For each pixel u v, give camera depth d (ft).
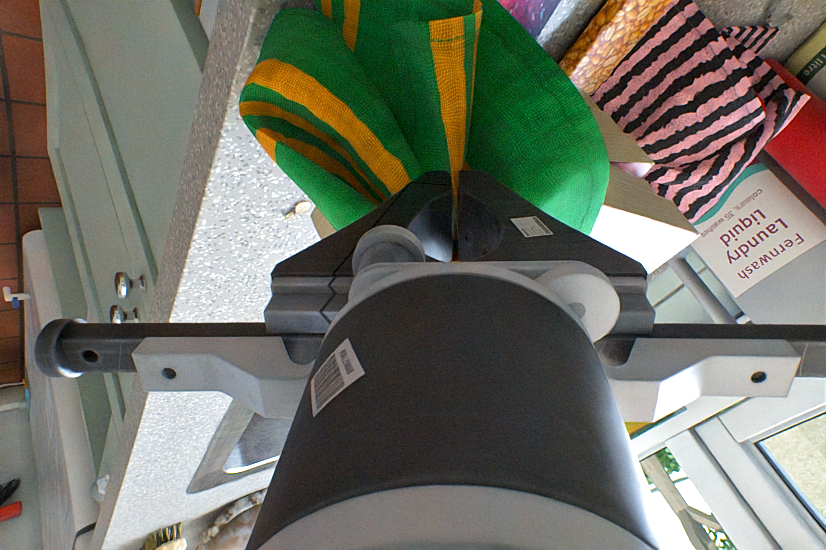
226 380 0.381
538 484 0.187
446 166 0.632
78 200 3.272
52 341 0.397
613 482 0.207
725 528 3.037
